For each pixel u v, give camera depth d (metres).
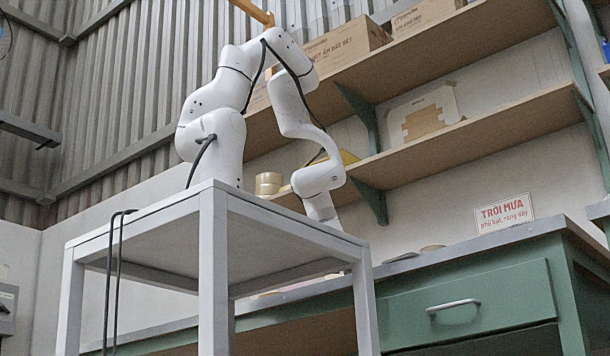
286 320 1.555
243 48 1.615
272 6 3.347
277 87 1.654
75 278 1.234
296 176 1.631
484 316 1.217
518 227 1.221
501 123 1.985
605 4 2.054
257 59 1.594
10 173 4.147
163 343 1.819
